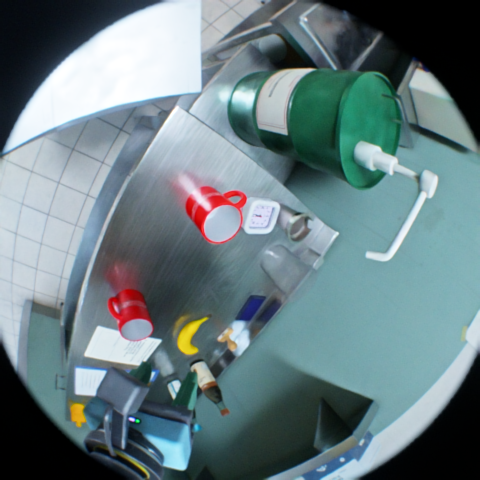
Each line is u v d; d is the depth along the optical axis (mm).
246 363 816
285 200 592
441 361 377
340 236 723
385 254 333
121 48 226
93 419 120
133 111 943
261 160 818
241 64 566
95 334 492
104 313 480
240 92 574
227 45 659
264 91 488
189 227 490
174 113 343
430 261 491
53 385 762
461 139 380
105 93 264
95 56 210
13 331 1033
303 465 315
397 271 559
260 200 509
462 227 429
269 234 629
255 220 548
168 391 845
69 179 935
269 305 793
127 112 928
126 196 381
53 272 1113
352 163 423
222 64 688
